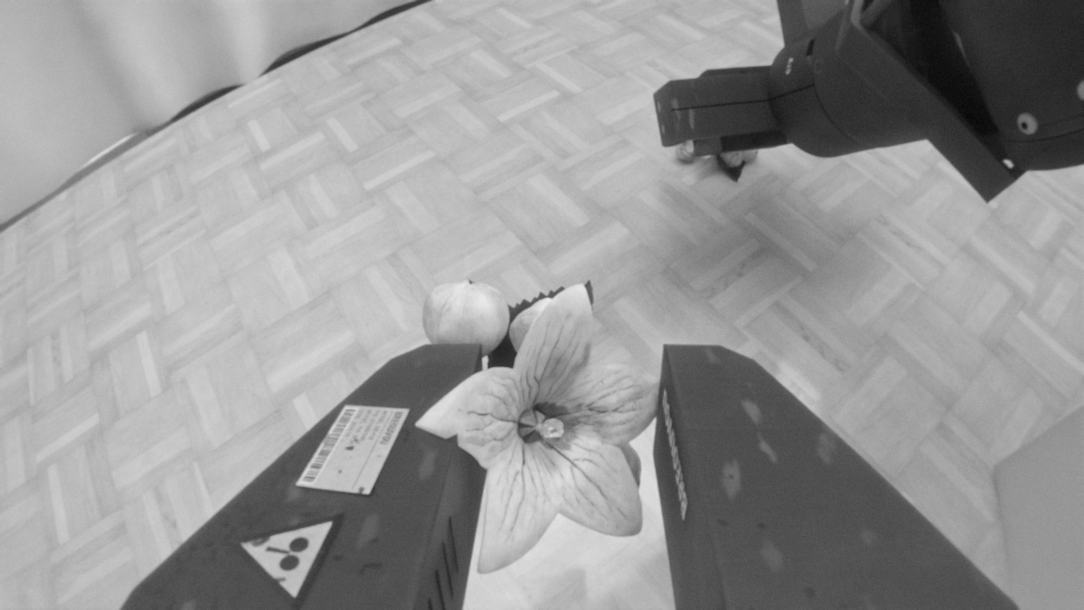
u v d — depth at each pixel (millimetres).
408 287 330
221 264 353
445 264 338
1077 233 317
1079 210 330
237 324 324
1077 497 177
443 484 71
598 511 97
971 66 134
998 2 110
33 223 407
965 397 261
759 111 239
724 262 324
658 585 228
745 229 337
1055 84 109
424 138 408
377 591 57
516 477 91
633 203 355
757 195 353
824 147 228
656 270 324
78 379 308
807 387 275
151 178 418
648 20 489
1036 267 304
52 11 351
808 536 61
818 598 53
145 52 417
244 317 326
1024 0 105
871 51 157
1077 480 178
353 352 307
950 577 52
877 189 350
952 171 358
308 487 71
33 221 409
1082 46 101
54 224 402
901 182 353
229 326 323
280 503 68
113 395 300
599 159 381
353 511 67
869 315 295
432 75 457
